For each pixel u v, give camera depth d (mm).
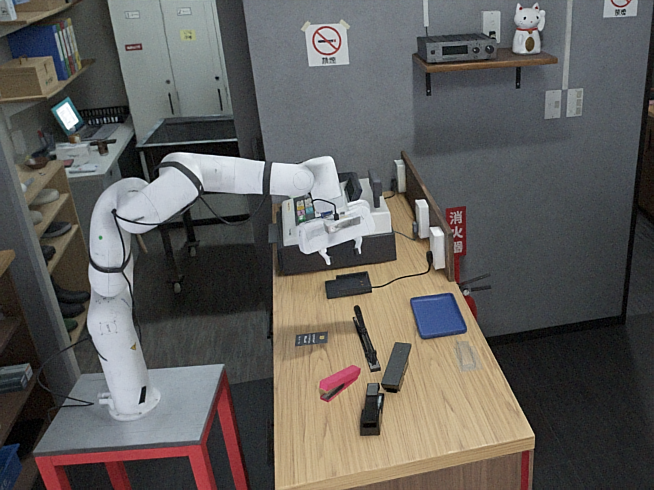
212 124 3827
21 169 3209
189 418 1604
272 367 3105
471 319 1833
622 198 3077
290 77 2460
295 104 2505
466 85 2653
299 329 1801
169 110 4179
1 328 2387
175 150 3374
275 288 2005
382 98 2584
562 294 3215
